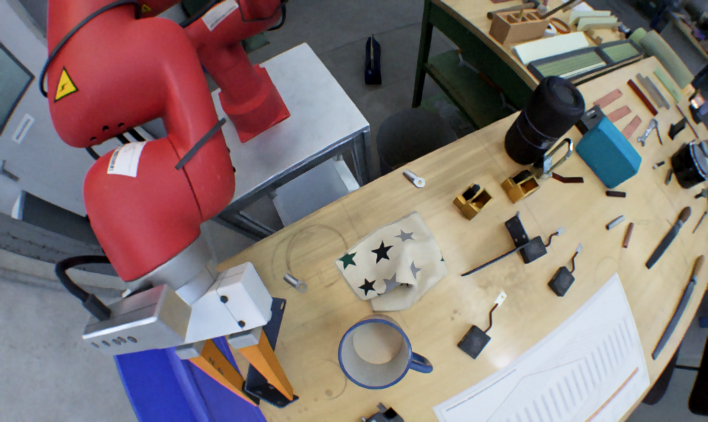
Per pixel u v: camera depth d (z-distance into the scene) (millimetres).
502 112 948
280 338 350
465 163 427
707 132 478
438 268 358
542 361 325
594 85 496
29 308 148
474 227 394
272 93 484
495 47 606
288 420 309
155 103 130
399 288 361
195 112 141
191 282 149
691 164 349
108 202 103
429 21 813
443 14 724
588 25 597
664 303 328
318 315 360
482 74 964
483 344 325
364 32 1728
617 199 401
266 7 264
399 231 391
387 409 311
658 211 390
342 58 1636
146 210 123
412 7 1844
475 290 365
